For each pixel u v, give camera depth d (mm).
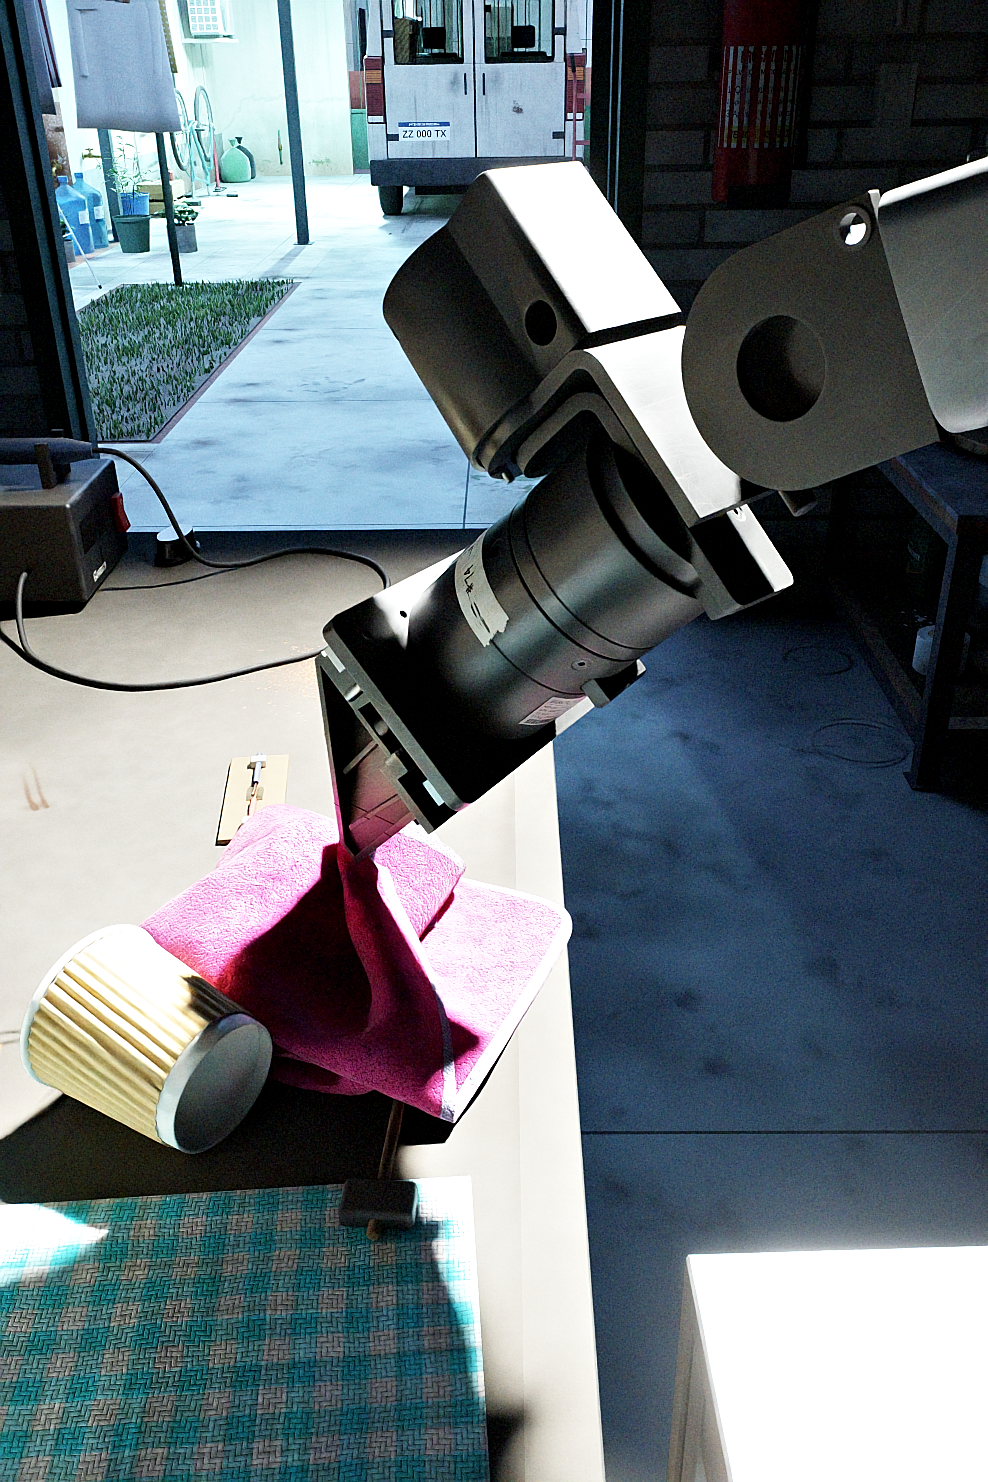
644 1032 1737
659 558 349
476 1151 426
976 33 2475
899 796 2276
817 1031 1734
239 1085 438
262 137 14171
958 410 266
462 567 395
